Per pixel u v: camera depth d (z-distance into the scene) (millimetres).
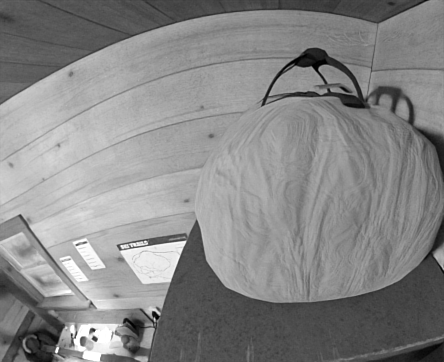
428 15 153
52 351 666
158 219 667
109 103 279
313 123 108
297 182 125
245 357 206
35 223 377
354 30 313
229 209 131
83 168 379
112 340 1023
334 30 312
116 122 338
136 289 925
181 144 492
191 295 250
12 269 441
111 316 1034
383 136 118
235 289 206
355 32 318
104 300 923
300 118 107
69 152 304
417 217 167
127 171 481
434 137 288
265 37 306
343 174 126
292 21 277
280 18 264
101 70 189
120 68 217
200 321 227
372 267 208
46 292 747
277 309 251
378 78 401
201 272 277
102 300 918
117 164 444
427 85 254
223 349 209
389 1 169
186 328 218
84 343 847
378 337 236
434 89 243
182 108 406
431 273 317
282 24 281
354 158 121
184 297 246
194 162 552
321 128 109
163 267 854
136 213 614
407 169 133
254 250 160
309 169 120
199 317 230
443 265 327
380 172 130
